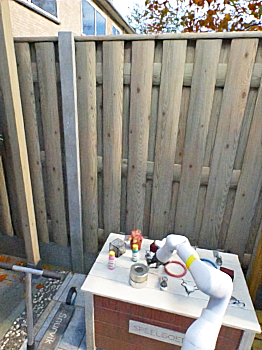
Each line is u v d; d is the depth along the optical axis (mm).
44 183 1839
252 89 1280
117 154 1570
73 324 1551
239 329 1078
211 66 1265
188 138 1420
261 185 1420
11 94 1419
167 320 1171
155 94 1414
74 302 1713
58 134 1631
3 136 1751
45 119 1617
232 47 1214
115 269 1345
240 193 1451
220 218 1538
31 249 1818
